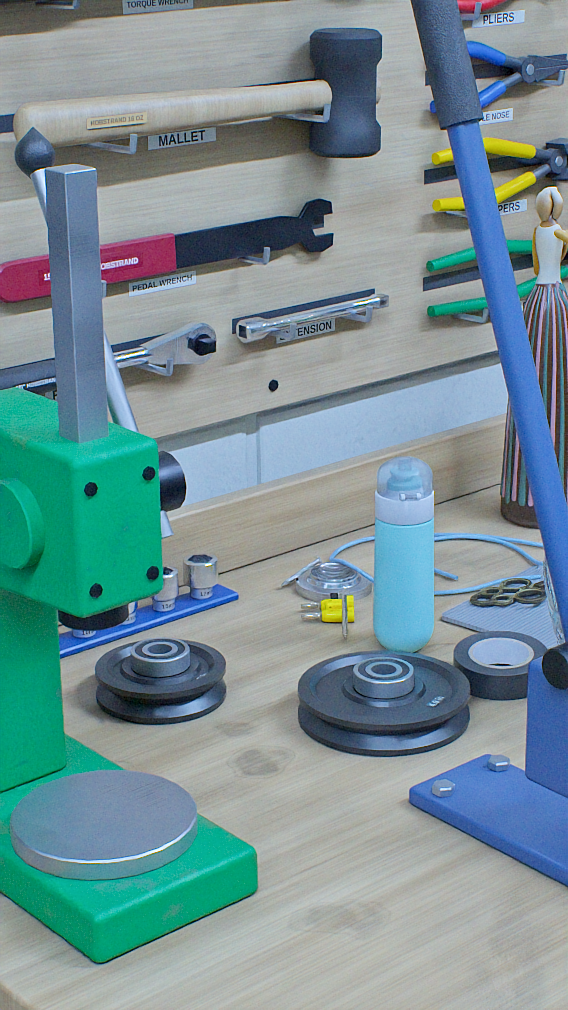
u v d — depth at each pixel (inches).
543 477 40.01
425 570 51.29
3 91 49.51
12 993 37.42
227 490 59.16
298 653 52.61
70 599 37.71
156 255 53.61
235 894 40.17
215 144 54.55
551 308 59.80
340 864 41.83
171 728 48.30
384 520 50.85
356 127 55.09
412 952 38.52
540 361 60.10
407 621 51.55
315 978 37.69
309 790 45.08
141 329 54.48
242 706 49.46
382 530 51.00
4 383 50.68
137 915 38.41
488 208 39.60
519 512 61.74
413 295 61.46
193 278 55.25
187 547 57.03
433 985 37.41
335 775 45.78
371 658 48.93
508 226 63.61
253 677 51.15
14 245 50.93
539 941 38.84
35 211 51.09
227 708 49.36
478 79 60.92
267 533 59.08
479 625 53.86
